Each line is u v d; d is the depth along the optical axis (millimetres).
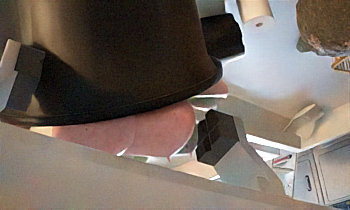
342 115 1349
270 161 3480
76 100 153
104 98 153
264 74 1037
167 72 163
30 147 106
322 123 1394
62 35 149
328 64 1036
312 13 682
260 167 164
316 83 1138
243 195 136
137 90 156
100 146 149
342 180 3884
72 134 154
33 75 138
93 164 113
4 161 99
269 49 923
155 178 121
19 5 151
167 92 161
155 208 114
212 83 175
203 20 734
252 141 1356
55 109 154
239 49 736
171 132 155
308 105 1290
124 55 154
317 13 672
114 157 120
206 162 179
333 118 1368
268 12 697
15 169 99
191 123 161
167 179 124
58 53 151
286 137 1370
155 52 159
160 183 121
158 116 157
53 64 152
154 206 114
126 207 109
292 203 146
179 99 160
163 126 155
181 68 168
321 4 656
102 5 148
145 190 116
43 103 156
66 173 107
